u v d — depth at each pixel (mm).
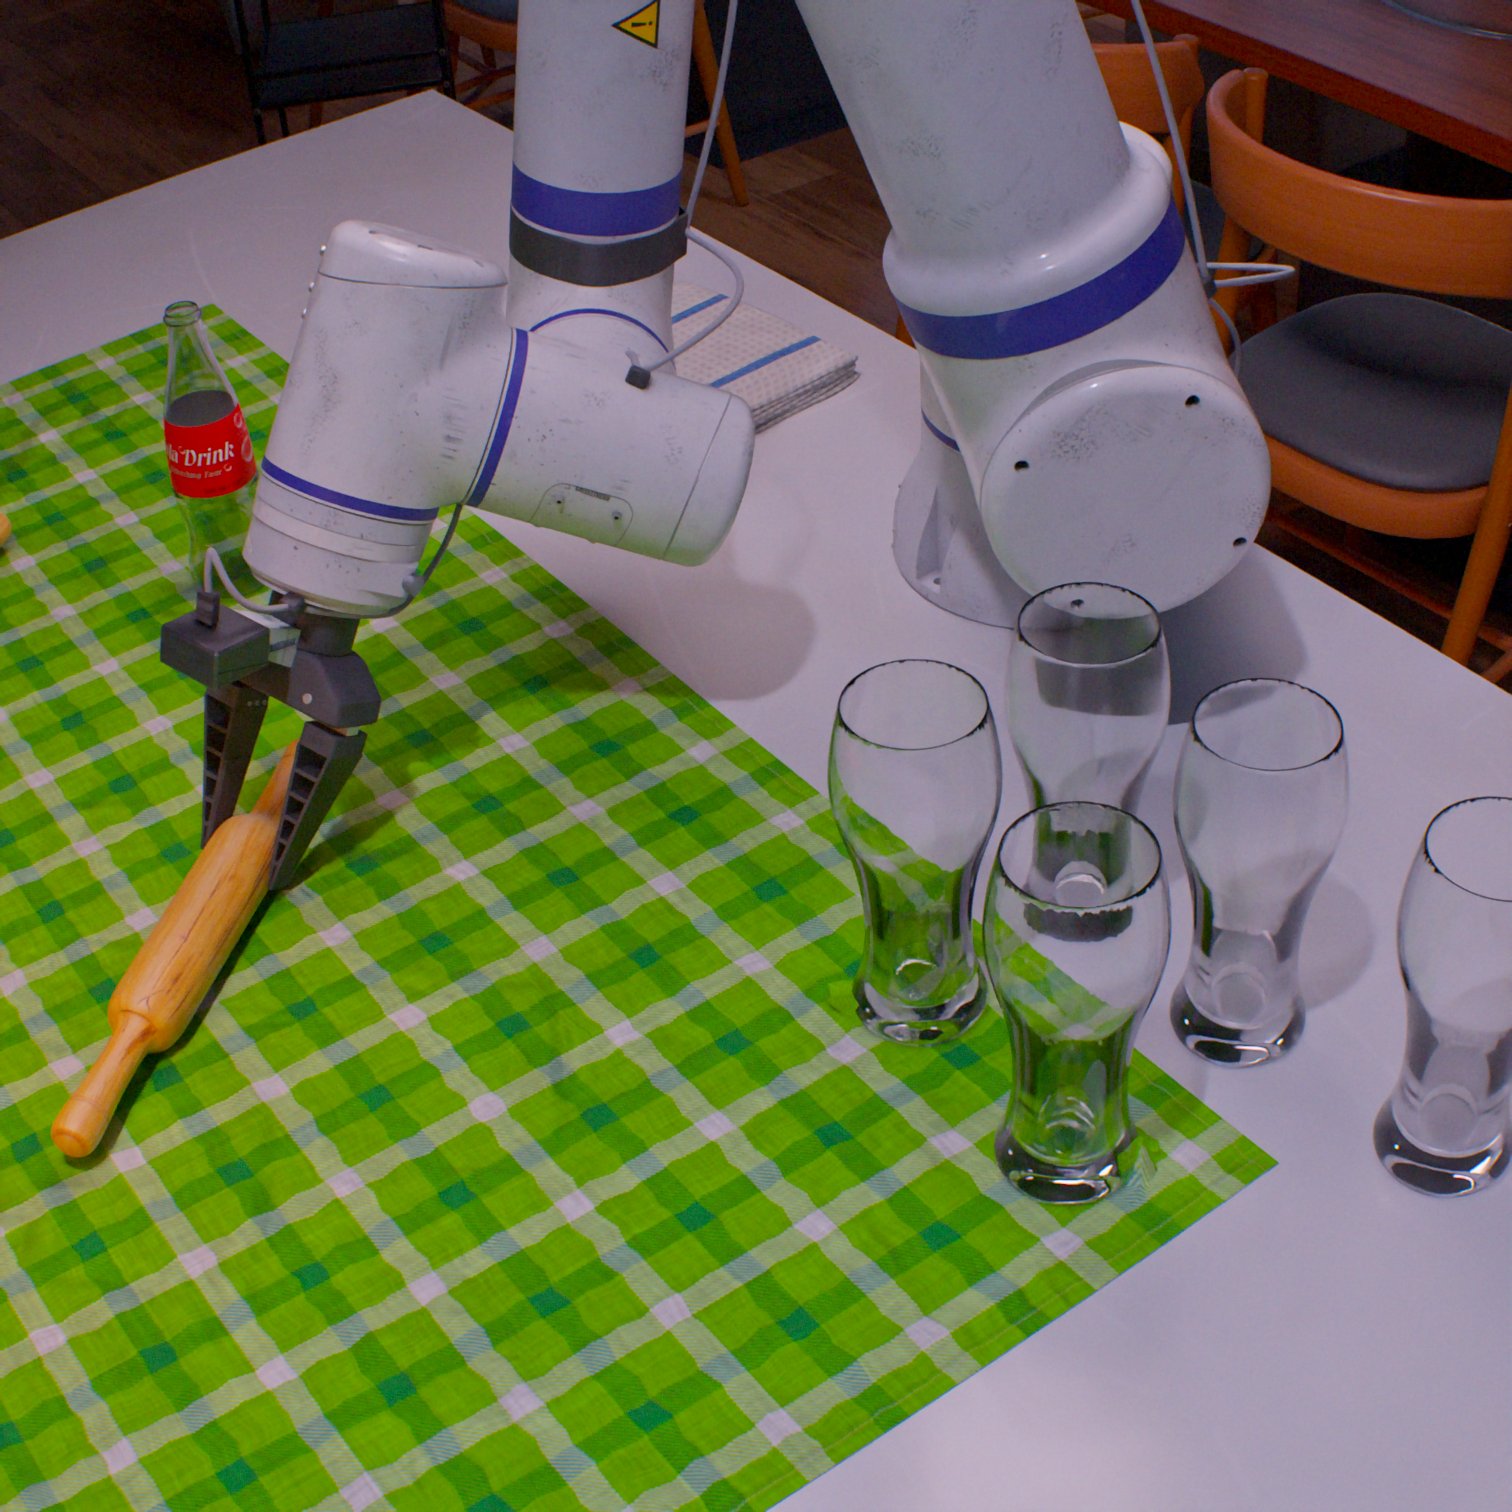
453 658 1439
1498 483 2293
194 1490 950
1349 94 2488
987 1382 977
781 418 1650
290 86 3305
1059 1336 995
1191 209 1175
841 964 1195
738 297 1234
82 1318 1030
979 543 1411
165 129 4528
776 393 1642
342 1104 1135
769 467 1601
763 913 1231
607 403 1183
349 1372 1000
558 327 1240
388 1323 1022
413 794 1332
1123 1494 924
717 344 1706
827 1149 1093
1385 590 2941
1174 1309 1001
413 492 1177
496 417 1165
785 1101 1120
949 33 1031
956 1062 1134
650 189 1249
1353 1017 1139
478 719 1386
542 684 1411
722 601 1472
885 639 1427
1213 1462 933
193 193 2073
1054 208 1093
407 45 3405
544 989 1194
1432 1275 1003
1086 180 1094
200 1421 980
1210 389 1138
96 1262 1057
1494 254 2128
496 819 1309
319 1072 1154
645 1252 1049
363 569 1181
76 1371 1004
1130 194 1115
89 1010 1199
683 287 1789
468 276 1146
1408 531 2343
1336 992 1154
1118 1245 1033
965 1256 1034
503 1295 1032
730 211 3985
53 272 1959
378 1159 1104
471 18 3675
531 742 1364
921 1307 1012
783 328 1722
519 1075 1145
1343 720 1334
